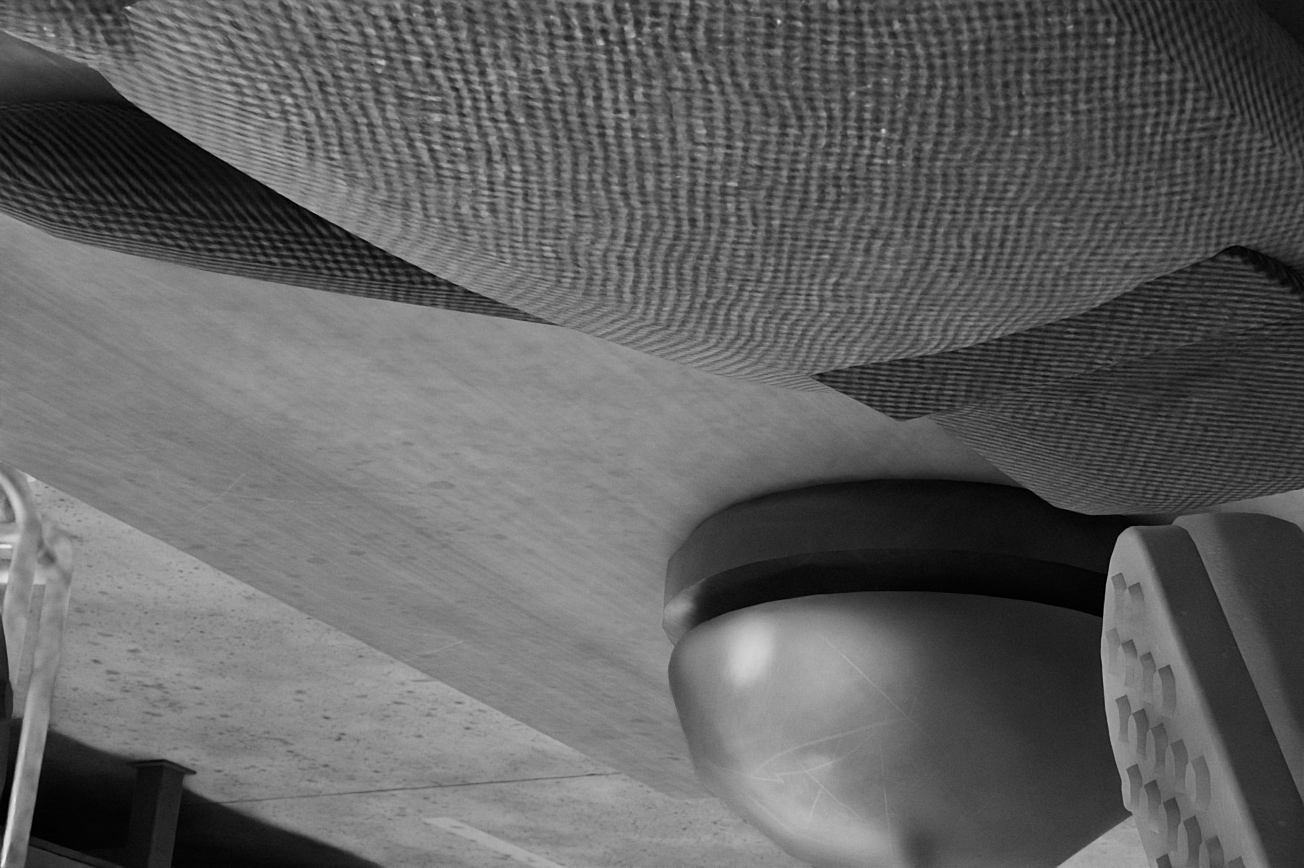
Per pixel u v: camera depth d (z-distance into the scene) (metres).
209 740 4.334
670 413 0.359
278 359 0.351
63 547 2.680
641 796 4.491
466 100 0.236
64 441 0.386
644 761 0.539
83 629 3.775
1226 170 0.242
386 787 4.559
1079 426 0.315
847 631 0.369
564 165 0.244
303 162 0.254
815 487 0.380
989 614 0.366
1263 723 0.137
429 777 4.469
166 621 3.708
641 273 0.265
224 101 0.244
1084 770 0.374
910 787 0.372
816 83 0.226
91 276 0.329
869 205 0.246
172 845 4.484
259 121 0.246
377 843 4.993
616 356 0.342
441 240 0.265
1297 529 0.154
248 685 3.997
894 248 0.255
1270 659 0.141
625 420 0.363
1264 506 0.377
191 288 0.331
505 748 4.248
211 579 3.510
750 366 0.294
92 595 3.616
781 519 0.379
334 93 0.239
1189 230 0.251
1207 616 0.145
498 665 0.480
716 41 0.222
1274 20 0.235
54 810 4.918
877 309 0.271
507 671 0.484
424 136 0.243
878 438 0.362
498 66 0.230
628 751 0.532
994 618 0.366
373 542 0.419
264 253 0.284
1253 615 0.144
